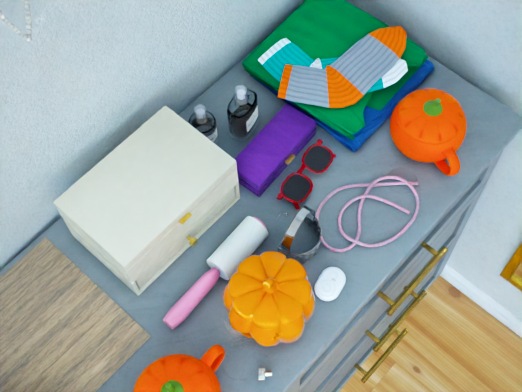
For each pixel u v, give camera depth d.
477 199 1.615
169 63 1.273
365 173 1.312
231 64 1.442
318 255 1.242
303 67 1.349
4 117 1.037
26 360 1.167
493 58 1.371
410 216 1.272
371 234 1.257
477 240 1.868
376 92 1.360
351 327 1.357
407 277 1.584
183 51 1.283
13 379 1.154
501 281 1.927
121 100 1.231
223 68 1.427
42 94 1.069
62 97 1.108
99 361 1.164
